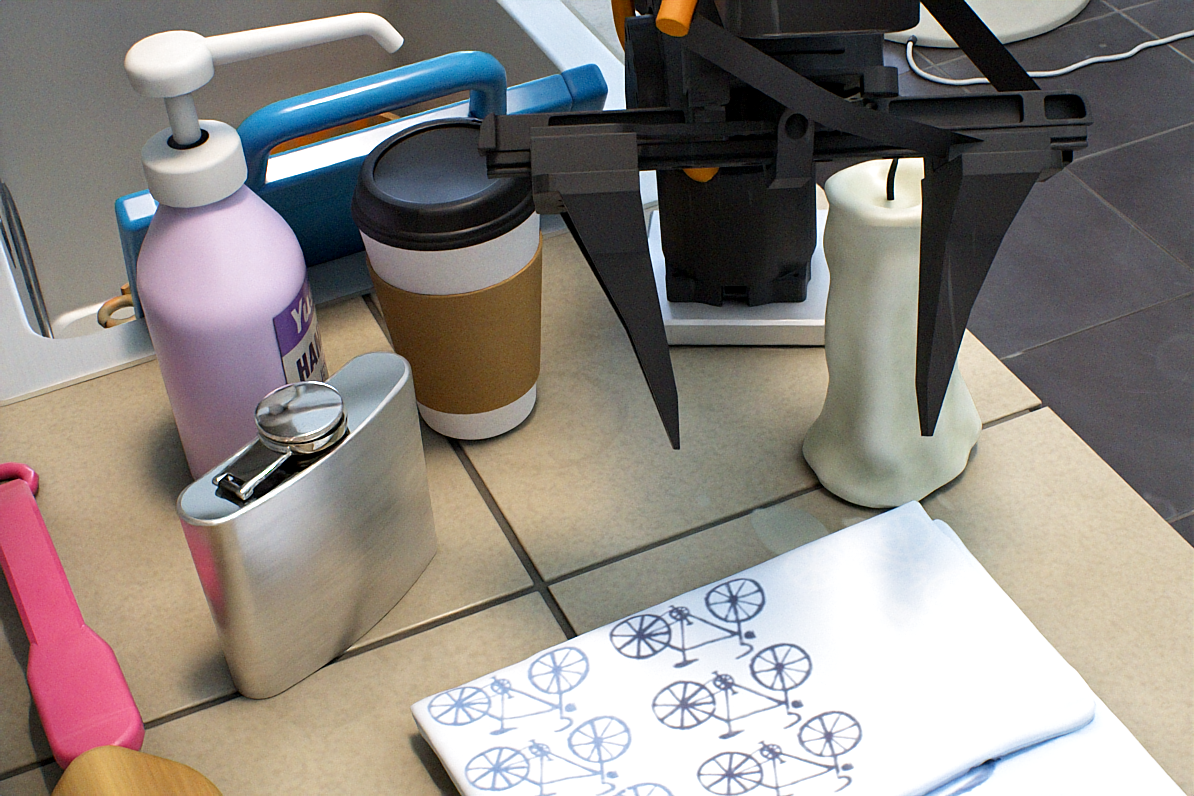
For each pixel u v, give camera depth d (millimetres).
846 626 599
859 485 659
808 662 588
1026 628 588
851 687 580
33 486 701
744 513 668
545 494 683
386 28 621
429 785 581
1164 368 2061
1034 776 553
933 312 539
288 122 699
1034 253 2249
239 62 1192
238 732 604
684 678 586
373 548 621
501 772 559
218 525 566
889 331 624
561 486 685
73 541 683
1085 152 2413
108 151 1188
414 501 637
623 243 528
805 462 685
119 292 1241
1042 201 2334
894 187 625
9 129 1155
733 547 653
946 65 2614
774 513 664
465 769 562
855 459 657
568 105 768
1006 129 543
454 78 717
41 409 746
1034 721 560
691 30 498
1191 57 2579
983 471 673
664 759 564
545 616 634
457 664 620
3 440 733
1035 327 2137
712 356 738
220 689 620
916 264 609
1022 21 2645
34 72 1143
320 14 1197
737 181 705
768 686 583
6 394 754
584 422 713
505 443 707
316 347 670
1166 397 2023
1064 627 610
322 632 616
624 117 545
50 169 1179
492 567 655
